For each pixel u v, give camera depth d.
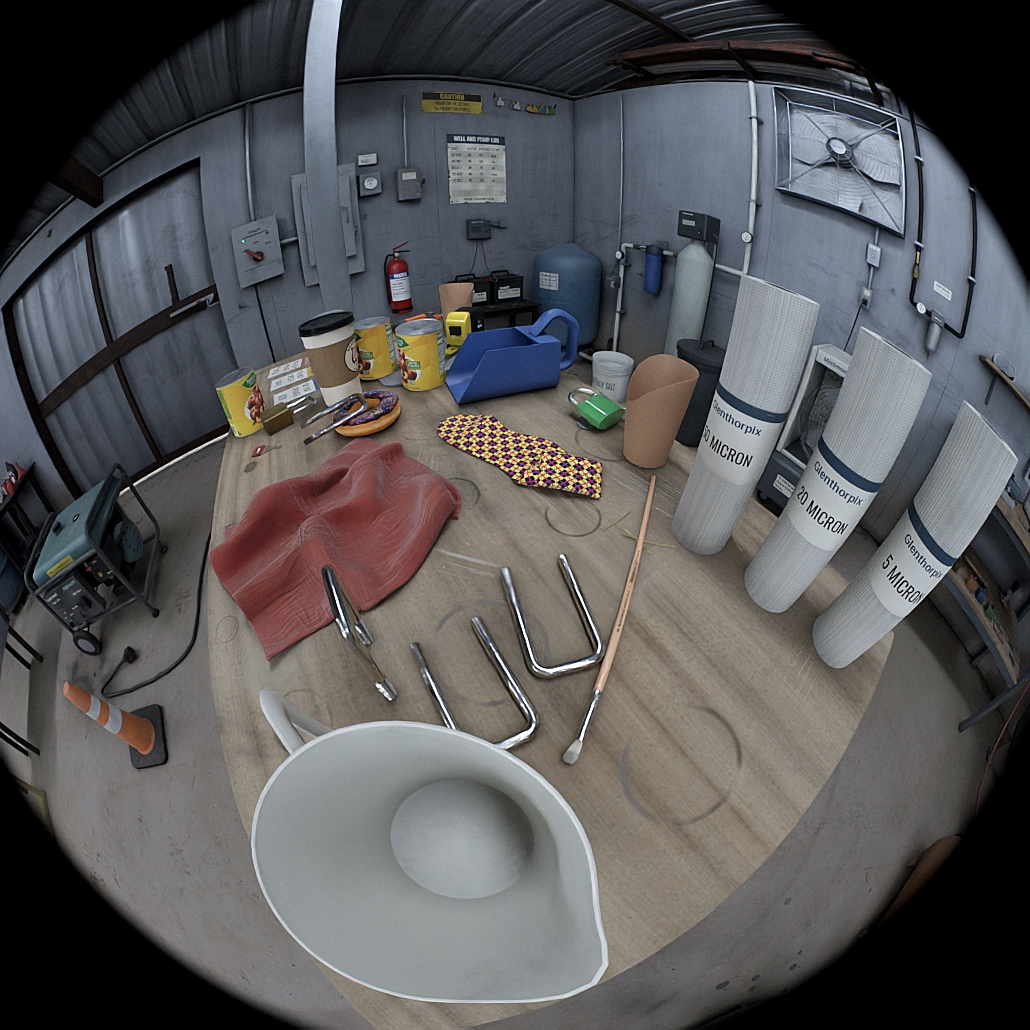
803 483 0.213
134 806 0.423
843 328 1.144
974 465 0.074
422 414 0.517
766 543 0.265
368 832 0.133
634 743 0.203
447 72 1.105
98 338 1.107
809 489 0.204
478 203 2.029
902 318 0.785
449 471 0.418
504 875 0.137
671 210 1.685
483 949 0.061
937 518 0.110
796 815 0.130
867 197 0.599
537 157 1.910
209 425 2.115
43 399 0.886
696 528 0.308
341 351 0.491
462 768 0.155
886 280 0.766
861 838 0.350
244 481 0.420
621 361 2.312
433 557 0.329
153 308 1.335
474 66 1.067
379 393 0.506
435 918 0.091
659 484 0.396
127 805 0.405
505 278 2.365
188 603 1.182
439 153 1.627
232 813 0.600
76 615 0.738
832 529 0.191
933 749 0.417
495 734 0.215
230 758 0.174
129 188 0.556
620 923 0.102
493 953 0.057
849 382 0.152
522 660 0.256
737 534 0.337
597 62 0.998
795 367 0.184
